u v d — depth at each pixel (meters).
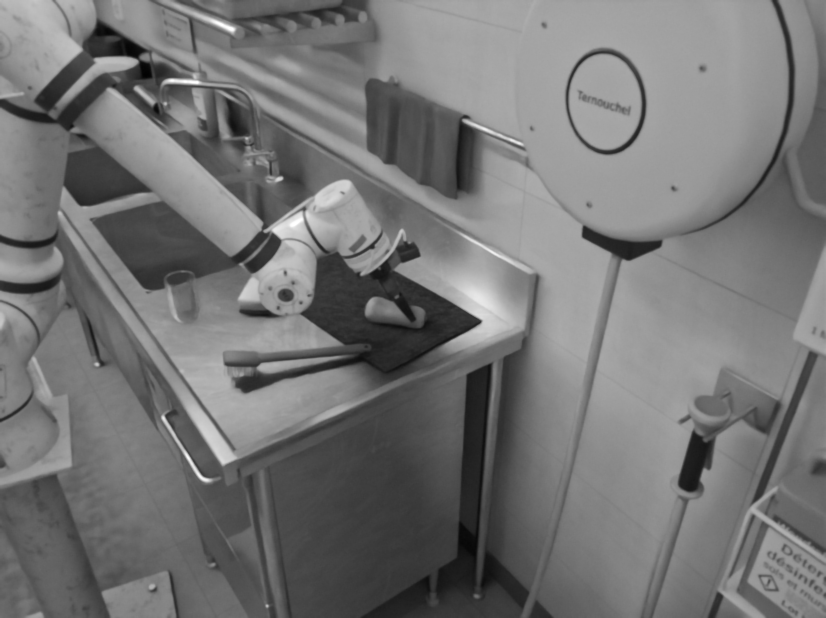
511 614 1.981
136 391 1.889
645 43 0.874
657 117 0.893
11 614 1.974
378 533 1.645
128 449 2.518
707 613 1.405
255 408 1.340
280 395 1.372
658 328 1.275
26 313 1.405
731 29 0.795
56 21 1.096
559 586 1.816
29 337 1.392
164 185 1.180
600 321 1.199
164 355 1.461
